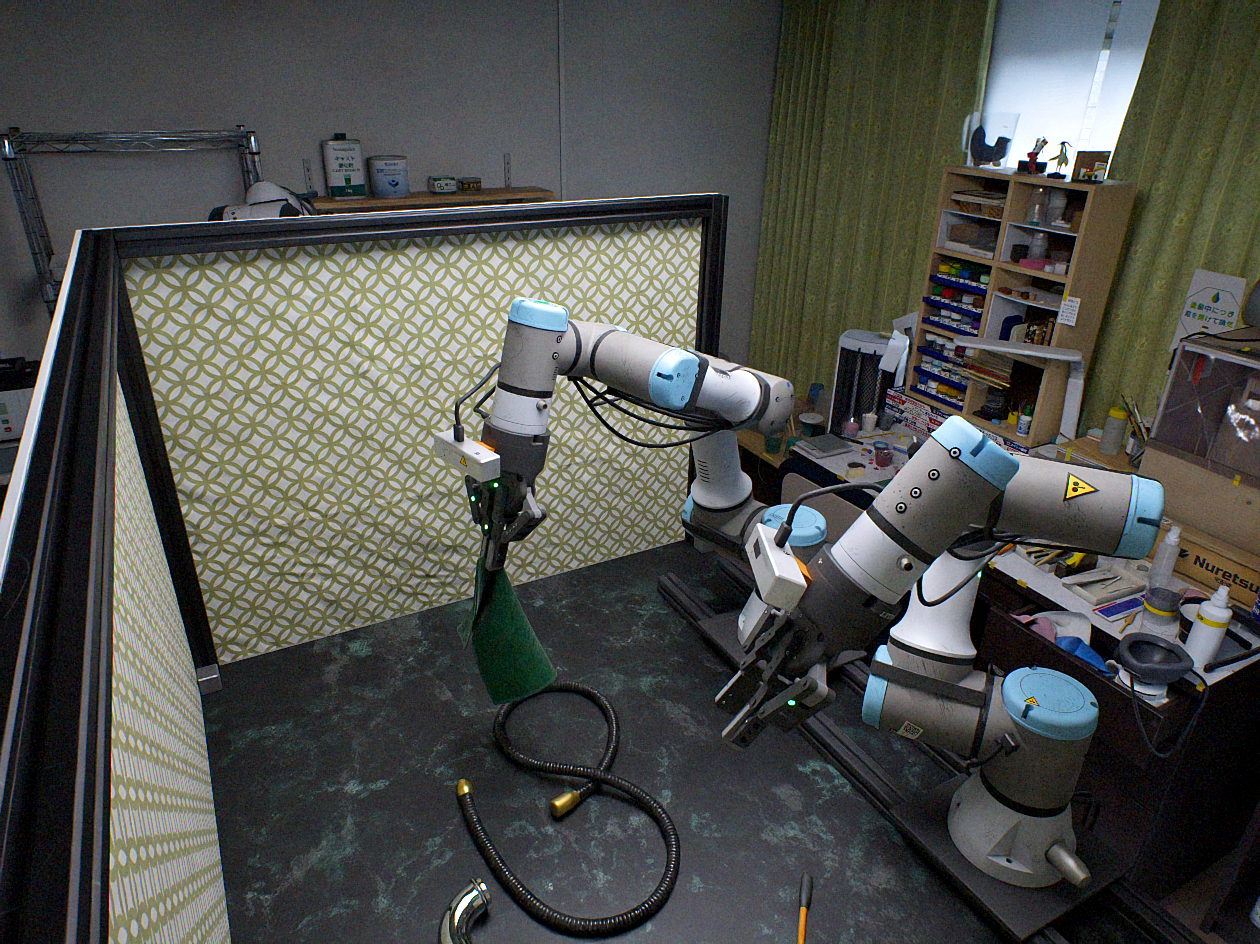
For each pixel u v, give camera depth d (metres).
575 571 1.471
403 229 1.082
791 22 3.065
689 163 3.225
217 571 1.167
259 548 1.183
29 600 0.297
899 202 2.792
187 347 1.037
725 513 1.197
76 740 0.236
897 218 2.814
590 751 1.084
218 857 0.905
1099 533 0.632
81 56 2.232
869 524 0.620
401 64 2.609
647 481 1.478
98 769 0.251
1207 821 1.814
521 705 1.160
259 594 1.210
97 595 0.310
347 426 1.175
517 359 0.878
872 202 2.911
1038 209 2.163
